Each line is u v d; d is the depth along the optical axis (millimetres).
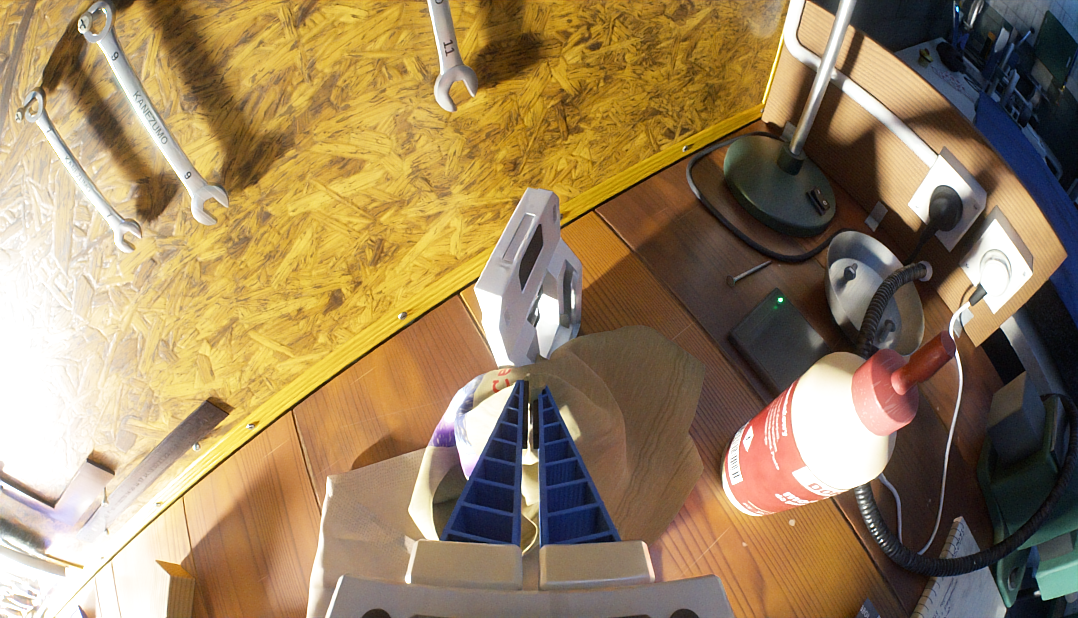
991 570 150
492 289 165
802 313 295
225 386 222
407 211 240
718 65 314
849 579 192
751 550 215
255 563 220
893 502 211
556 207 204
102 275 111
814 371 149
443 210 259
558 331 268
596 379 213
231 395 231
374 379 291
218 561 217
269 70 128
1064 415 110
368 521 237
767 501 188
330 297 244
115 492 175
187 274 157
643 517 230
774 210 328
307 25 125
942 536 185
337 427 273
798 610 190
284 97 142
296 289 220
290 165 167
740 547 217
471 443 185
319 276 227
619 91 274
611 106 282
